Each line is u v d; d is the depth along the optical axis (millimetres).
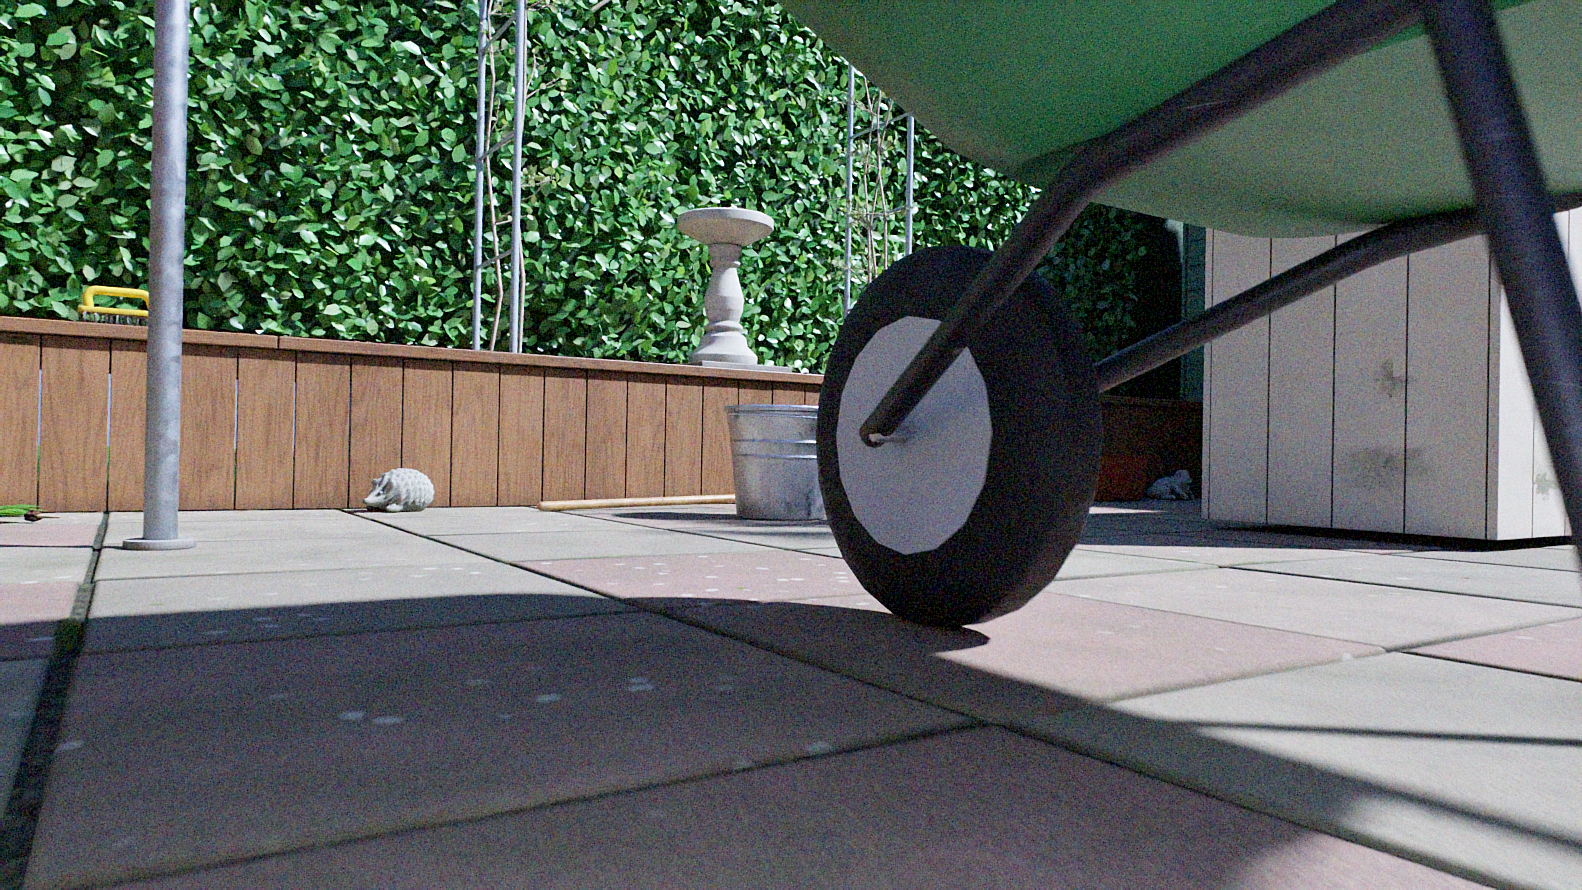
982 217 4809
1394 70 454
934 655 771
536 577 1195
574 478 2736
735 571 1296
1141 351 849
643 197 3753
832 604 1023
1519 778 496
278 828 401
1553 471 333
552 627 866
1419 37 419
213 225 3043
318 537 1665
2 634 786
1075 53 529
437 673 681
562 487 2717
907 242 3547
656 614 971
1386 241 735
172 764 478
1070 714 604
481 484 2596
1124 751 529
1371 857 394
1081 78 535
